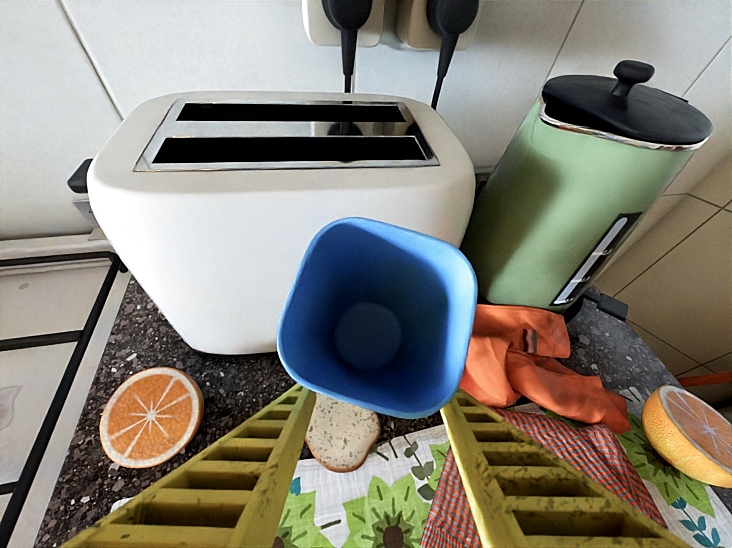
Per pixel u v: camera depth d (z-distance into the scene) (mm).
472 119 396
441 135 222
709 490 252
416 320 167
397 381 142
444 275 123
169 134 193
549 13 321
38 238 383
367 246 128
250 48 291
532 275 283
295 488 232
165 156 188
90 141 323
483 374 271
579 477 70
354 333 194
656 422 248
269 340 268
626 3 329
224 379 282
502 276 300
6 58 261
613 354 332
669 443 238
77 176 203
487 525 68
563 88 228
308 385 93
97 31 260
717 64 409
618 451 243
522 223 262
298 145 208
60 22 251
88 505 217
